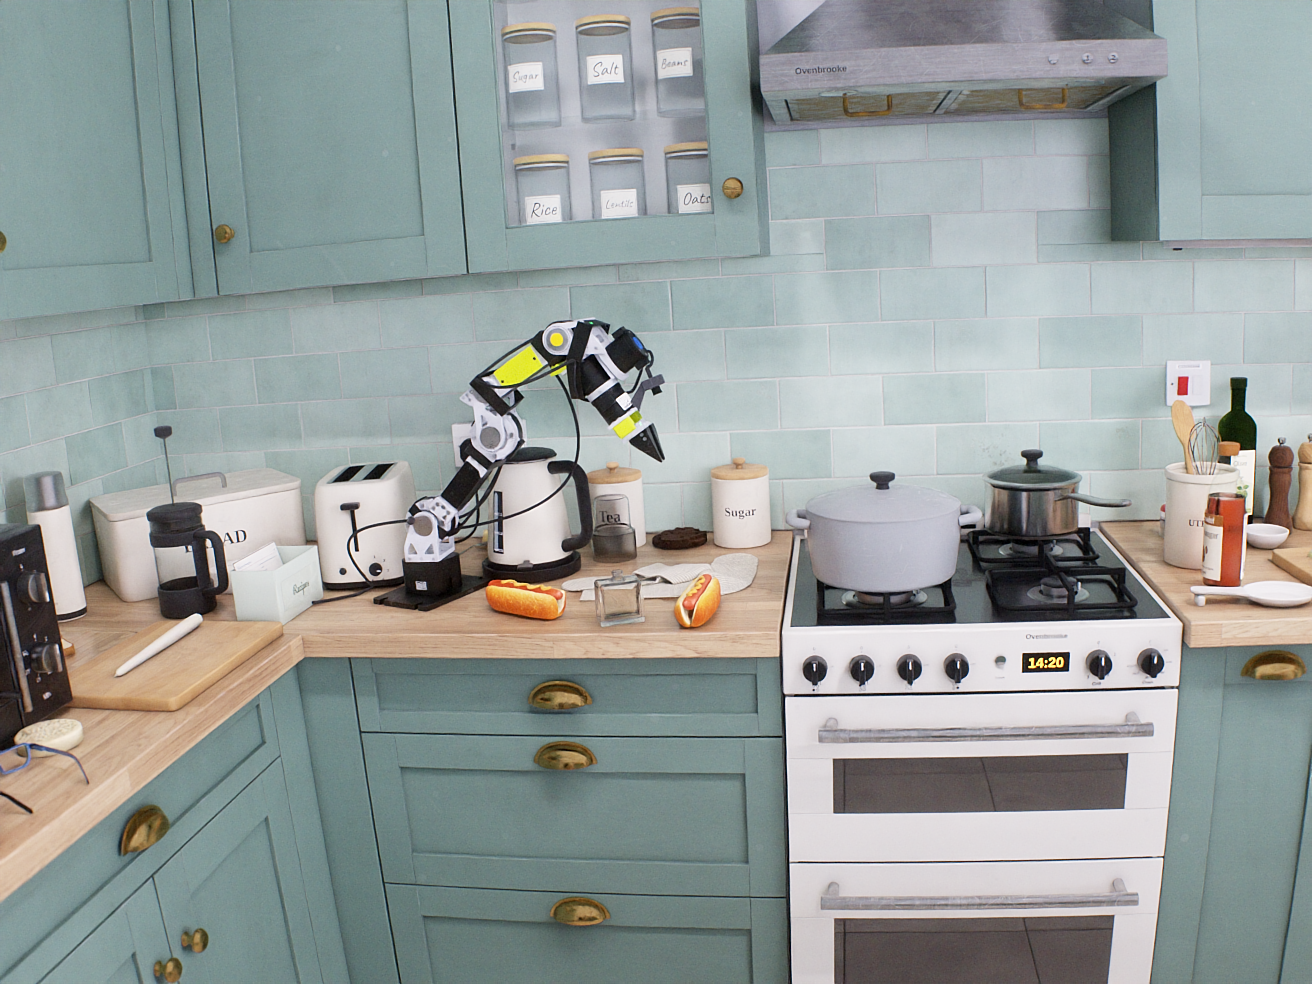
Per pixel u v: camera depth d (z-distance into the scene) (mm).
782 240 2149
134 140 1830
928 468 2202
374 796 1898
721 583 1919
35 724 1408
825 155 2101
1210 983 1749
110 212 1768
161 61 1889
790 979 1898
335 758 1893
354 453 2382
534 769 1837
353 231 1950
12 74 1516
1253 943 1722
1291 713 1630
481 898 1911
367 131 1906
